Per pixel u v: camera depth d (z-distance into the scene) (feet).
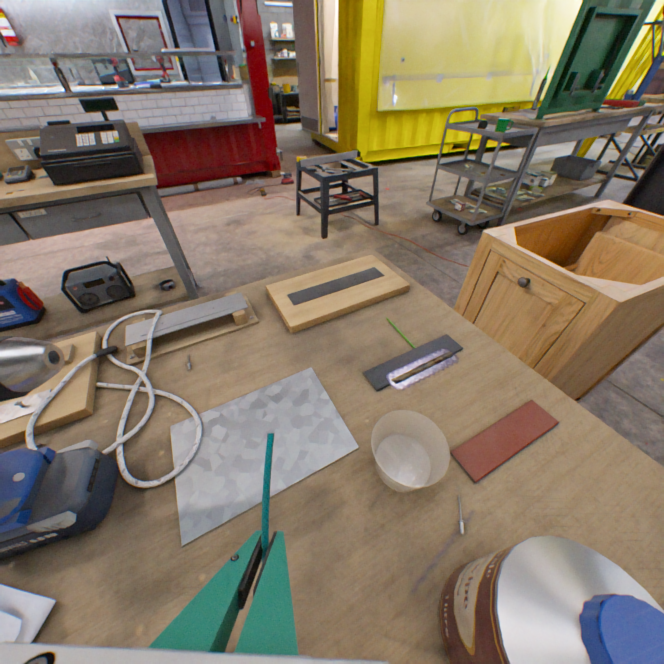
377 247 8.520
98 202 4.270
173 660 0.220
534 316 2.656
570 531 0.964
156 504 1.050
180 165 12.211
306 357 1.562
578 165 10.322
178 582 0.890
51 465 0.986
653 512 0.999
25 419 1.254
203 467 1.138
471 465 1.112
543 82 8.278
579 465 1.119
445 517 1.001
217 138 12.237
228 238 9.179
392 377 1.429
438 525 0.984
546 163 14.881
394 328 1.717
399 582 0.879
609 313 2.083
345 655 0.773
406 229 9.391
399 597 0.854
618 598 0.437
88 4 12.964
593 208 3.301
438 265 7.698
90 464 0.999
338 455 1.161
